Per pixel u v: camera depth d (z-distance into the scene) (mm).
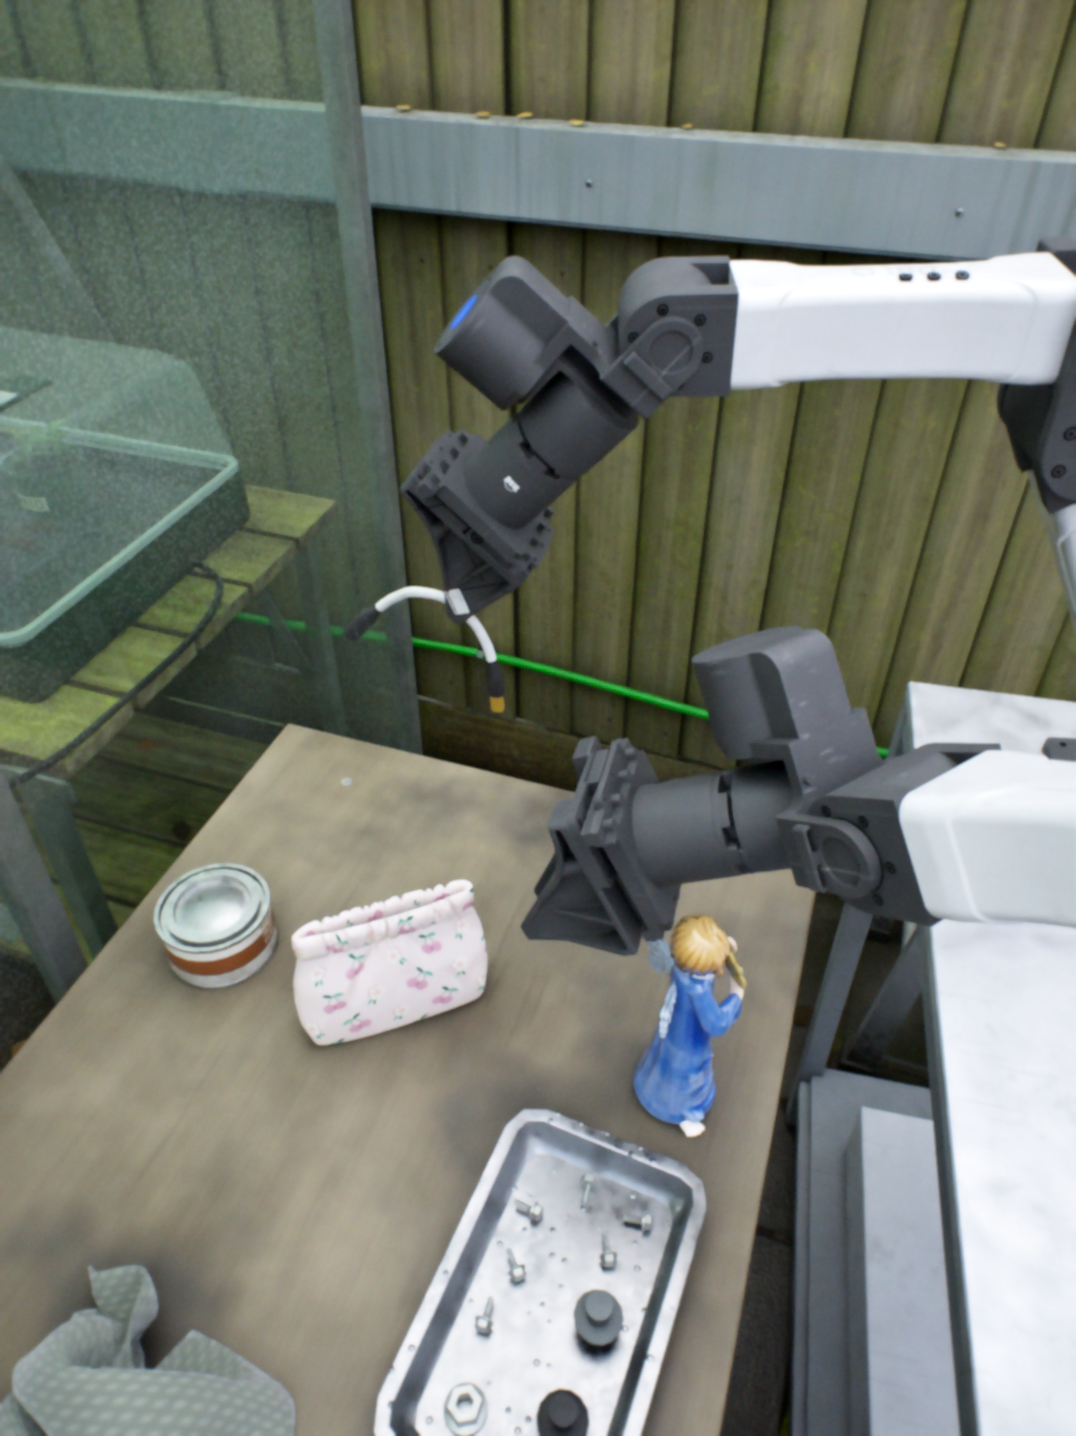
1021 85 1115
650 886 561
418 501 685
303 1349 578
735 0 1153
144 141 1407
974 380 1314
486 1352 574
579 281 1391
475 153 1272
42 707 943
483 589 731
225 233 1526
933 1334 1048
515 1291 598
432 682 1946
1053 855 380
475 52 1270
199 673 2141
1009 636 1502
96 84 1463
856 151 1139
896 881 444
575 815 539
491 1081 701
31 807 936
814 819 471
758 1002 748
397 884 833
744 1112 683
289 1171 654
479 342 589
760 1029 731
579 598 1719
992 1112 657
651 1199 637
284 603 1947
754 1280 1324
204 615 1056
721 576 1601
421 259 1448
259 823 886
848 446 1408
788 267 593
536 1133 661
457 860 853
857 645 1593
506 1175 643
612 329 642
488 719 1944
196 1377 517
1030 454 622
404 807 900
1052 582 1430
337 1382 566
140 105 1378
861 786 459
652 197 1235
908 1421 992
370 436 1199
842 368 593
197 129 1369
